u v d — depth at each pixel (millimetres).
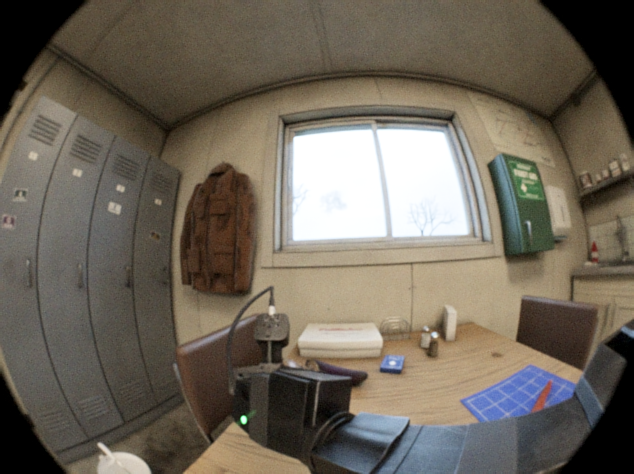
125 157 677
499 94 731
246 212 912
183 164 1207
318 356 623
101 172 548
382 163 997
